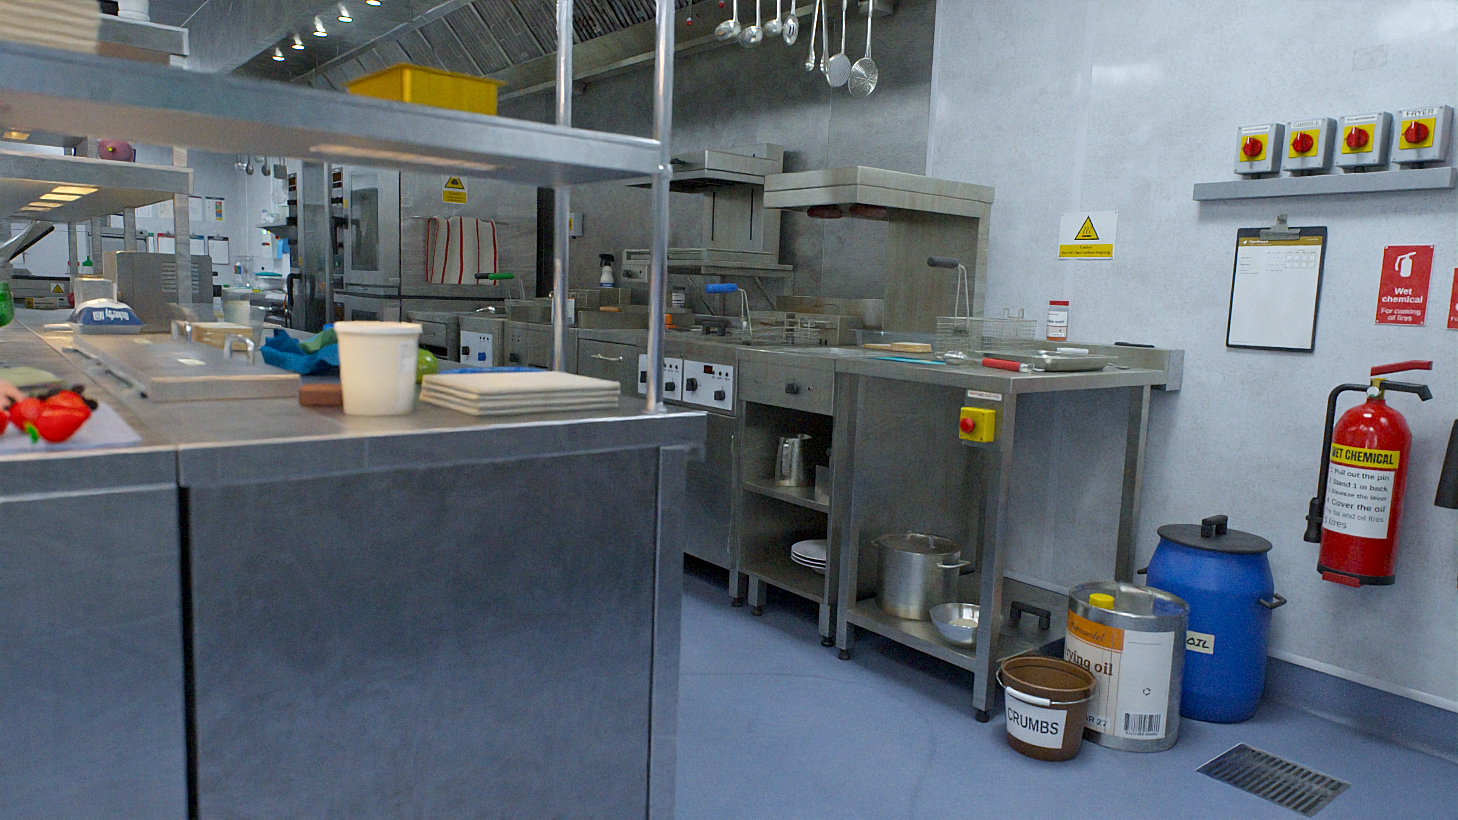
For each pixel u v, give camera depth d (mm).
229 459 1047
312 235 6307
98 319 2134
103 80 954
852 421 2788
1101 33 3015
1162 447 2925
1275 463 2679
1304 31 2573
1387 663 2494
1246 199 2705
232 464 1049
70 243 4360
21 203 3109
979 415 2369
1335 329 2548
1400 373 2440
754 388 3082
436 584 1218
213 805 1083
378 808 1206
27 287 4386
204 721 1067
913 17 3583
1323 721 2585
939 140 3519
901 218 3424
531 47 5428
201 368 1477
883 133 3722
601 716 1404
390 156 1311
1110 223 3017
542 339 4254
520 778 1330
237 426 1155
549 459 1298
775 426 3249
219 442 1043
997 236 3345
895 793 2120
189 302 2427
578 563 1347
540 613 1318
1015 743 2337
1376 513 2352
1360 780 2269
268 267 10868
